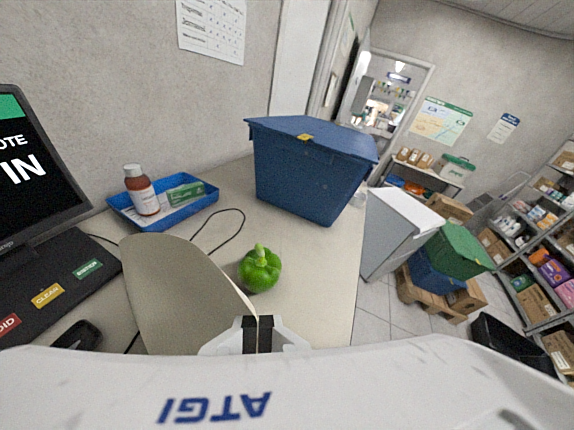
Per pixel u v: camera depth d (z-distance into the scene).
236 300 0.141
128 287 0.201
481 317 1.234
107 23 0.253
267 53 0.691
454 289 1.272
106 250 0.299
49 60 0.213
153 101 0.405
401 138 2.801
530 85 1.689
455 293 1.298
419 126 2.592
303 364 0.055
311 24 1.260
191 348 0.202
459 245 1.153
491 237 2.336
